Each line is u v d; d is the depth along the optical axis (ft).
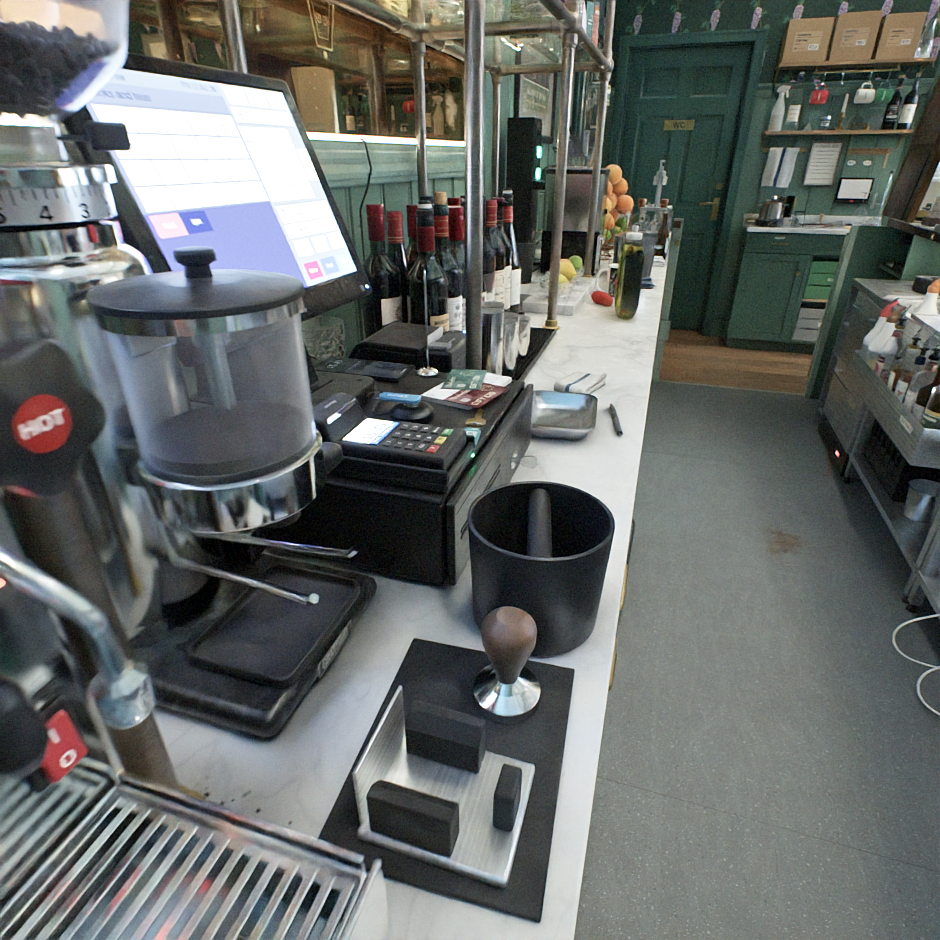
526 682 1.577
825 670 5.749
